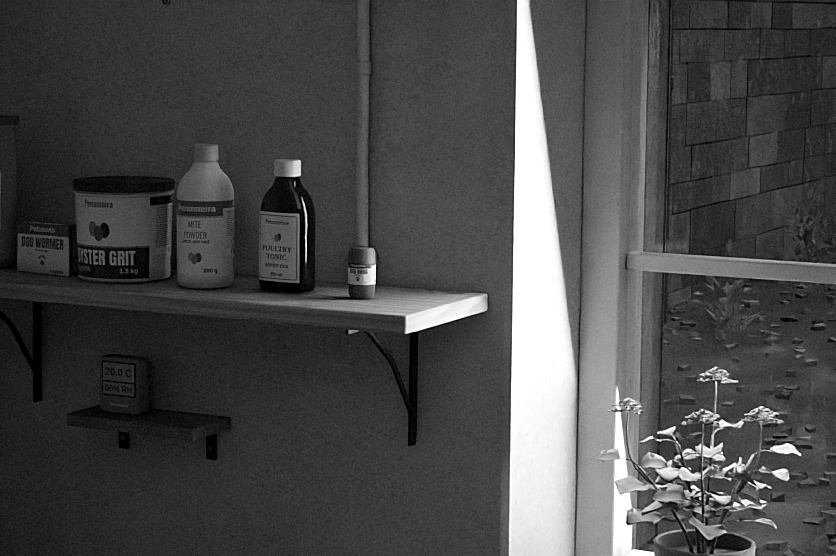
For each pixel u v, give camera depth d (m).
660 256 2.665
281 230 2.489
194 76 2.684
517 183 2.501
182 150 2.704
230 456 2.719
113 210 2.557
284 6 2.607
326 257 2.619
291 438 2.672
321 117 2.601
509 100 2.485
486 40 2.486
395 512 2.614
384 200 2.572
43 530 2.874
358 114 2.553
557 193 2.613
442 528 2.585
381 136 2.565
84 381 2.813
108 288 2.527
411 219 2.558
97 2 2.738
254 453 2.702
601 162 2.666
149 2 2.700
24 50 2.800
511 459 2.540
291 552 2.694
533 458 2.601
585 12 2.656
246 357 2.693
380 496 2.622
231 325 2.698
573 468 2.722
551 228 2.603
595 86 2.658
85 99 2.761
